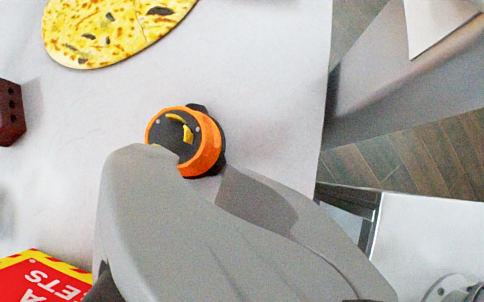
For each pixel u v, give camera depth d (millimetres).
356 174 1083
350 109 236
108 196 59
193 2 289
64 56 282
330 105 306
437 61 106
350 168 1084
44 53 295
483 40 71
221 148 274
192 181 287
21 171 288
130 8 284
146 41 286
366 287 58
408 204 309
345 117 258
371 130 289
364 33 208
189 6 288
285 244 67
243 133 289
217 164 273
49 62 294
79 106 291
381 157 1085
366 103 203
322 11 295
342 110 257
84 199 286
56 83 293
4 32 299
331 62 1104
